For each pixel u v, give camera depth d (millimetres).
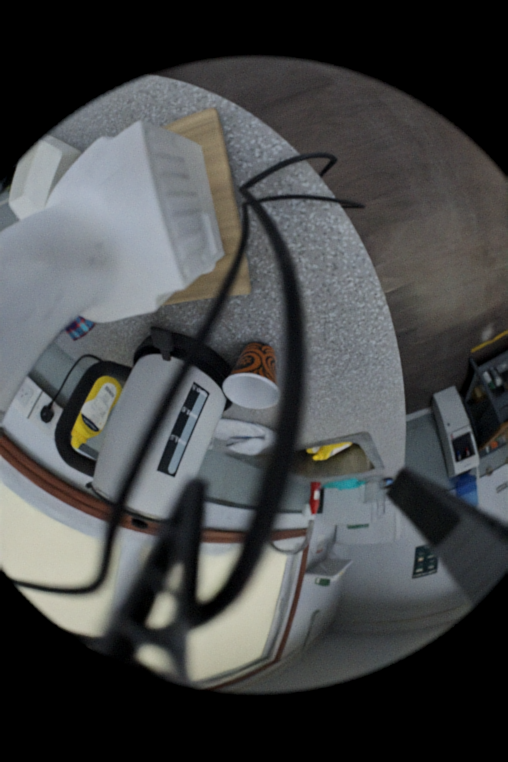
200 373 224
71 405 147
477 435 917
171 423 180
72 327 229
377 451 449
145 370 200
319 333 195
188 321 210
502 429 475
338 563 793
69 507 208
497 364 717
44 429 222
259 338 215
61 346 304
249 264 149
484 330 718
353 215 614
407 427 1753
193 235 85
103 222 51
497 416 552
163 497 146
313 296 163
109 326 231
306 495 1009
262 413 351
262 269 151
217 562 478
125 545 276
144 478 140
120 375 213
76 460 127
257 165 78
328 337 196
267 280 159
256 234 126
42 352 51
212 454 632
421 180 282
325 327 187
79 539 187
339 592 885
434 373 1249
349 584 937
